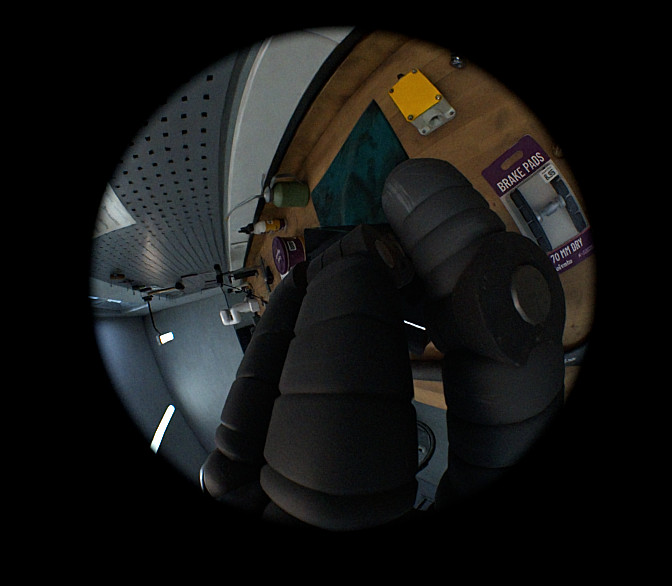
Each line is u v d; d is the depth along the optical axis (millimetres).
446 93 126
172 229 439
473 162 143
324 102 236
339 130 283
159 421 1108
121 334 1093
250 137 239
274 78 141
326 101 234
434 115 134
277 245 456
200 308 2435
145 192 236
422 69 126
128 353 1124
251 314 2937
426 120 145
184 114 148
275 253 486
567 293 92
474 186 153
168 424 1264
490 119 106
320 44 101
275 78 142
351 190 290
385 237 55
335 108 256
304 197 417
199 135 202
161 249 511
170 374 1891
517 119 82
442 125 151
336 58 152
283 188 377
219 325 2578
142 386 1146
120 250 334
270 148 287
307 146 351
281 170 410
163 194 283
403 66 141
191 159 245
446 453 1184
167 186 269
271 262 852
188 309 2309
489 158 128
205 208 435
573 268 84
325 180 355
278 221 551
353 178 282
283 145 344
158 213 330
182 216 409
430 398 265
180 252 625
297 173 448
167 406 1507
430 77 126
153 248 469
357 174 276
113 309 935
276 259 491
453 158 159
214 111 172
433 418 1293
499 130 105
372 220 284
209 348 2402
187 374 2074
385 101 192
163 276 784
